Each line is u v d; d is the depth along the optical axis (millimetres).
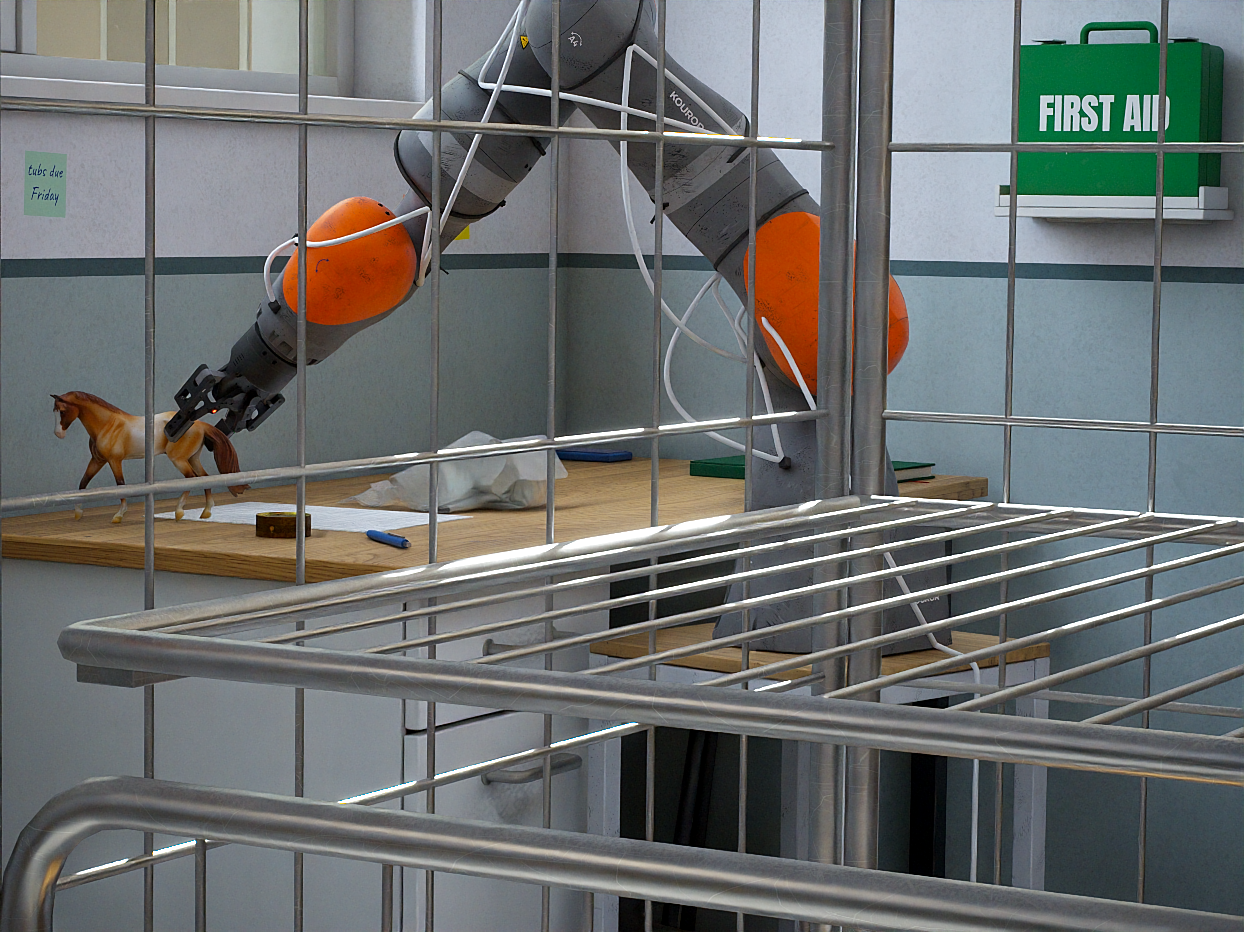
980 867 4593
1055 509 1838
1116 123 4307
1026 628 4534
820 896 1082
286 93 4426
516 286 4747
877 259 1912
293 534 3568
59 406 3672
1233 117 4337
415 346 4520
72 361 3870
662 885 1112
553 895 3598
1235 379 4358
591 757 3591
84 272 3881
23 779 3610
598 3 3399
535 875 1140
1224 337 4362
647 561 4835
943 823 4540
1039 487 4511
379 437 4453
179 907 3511
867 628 1929
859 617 1930
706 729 1132
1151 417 1838
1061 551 4500
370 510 3889
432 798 1570
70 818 1243
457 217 3548
